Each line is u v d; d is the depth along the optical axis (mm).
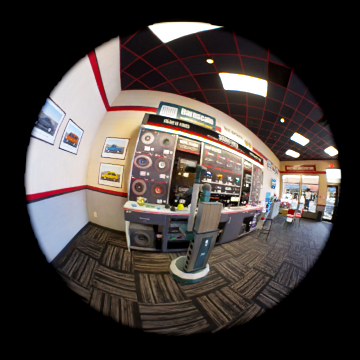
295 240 746
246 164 2527
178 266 984
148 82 1506
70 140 599
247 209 2135
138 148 1647
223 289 550
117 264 821
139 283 610
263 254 1111
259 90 948
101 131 1570
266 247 1333
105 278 373
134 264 1005
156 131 1736
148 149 1693
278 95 614
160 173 1789
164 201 1820
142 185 1689
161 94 1988
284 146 2693
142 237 1497
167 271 1043
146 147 1679
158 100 1979
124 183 1848
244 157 2416
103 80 509
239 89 1316
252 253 1330
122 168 1813
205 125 2396
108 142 1663
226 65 658
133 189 1640
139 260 1155
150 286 615
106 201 1702
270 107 1284
